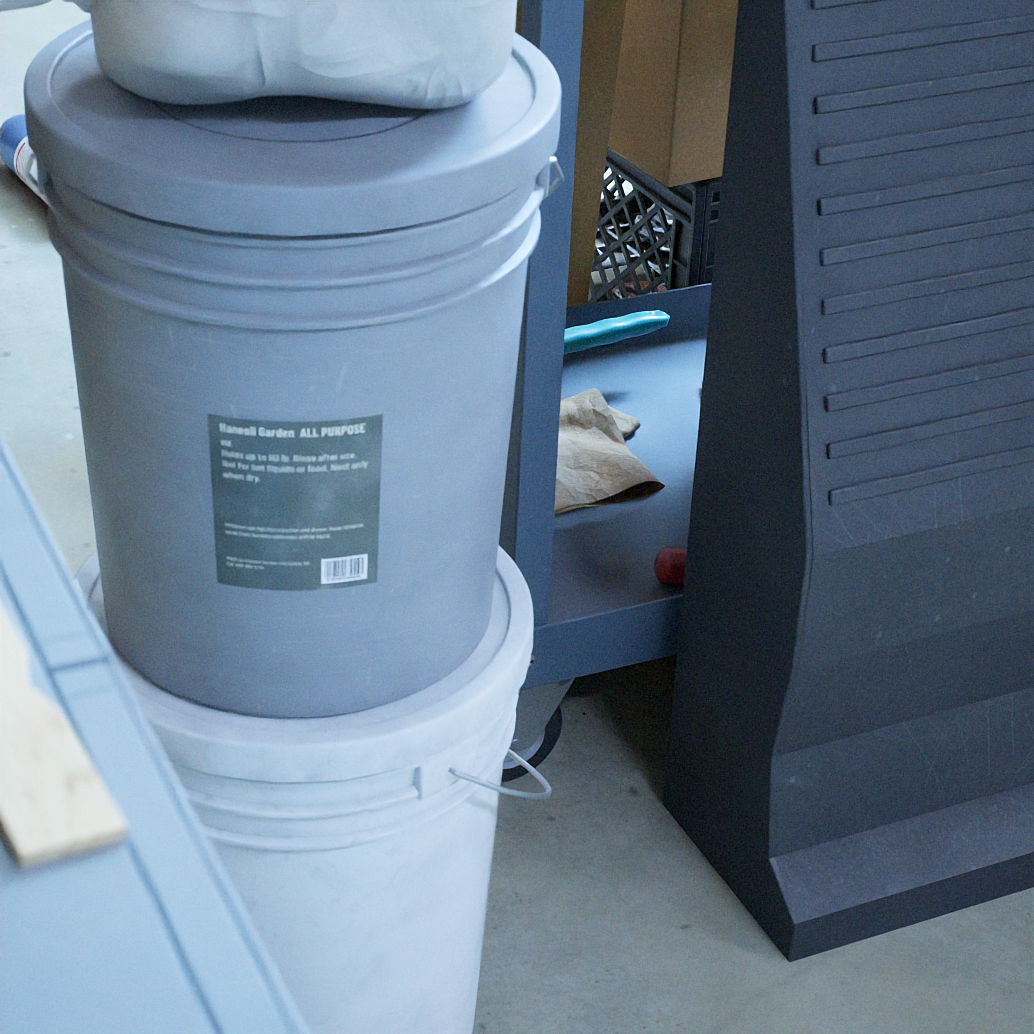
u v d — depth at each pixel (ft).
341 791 4.909
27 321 8.862
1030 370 5.730
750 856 6.169
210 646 4.783
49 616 2.146
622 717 6.942
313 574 4.651
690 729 6.347
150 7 4.131
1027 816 6.341
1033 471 5.812
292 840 4.961
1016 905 6.314
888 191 5.414
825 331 5.453
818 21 5.241
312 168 4.236
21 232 9.498
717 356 5.795
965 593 5.894
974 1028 5.916
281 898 5.062
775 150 5.352
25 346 8.697
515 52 4.731
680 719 6.392
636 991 5.977
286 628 4.724
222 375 4.400
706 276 8.144
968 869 6.223
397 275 4.304
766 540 5.752
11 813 1.870
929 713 6.129
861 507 5.621
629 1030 5.860
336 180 4.165
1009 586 5.951
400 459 4.567
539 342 5.780
